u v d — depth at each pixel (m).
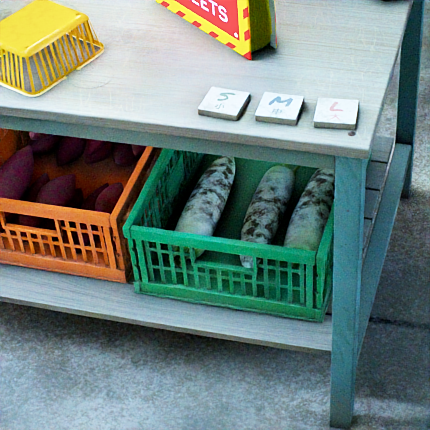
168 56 1.790
